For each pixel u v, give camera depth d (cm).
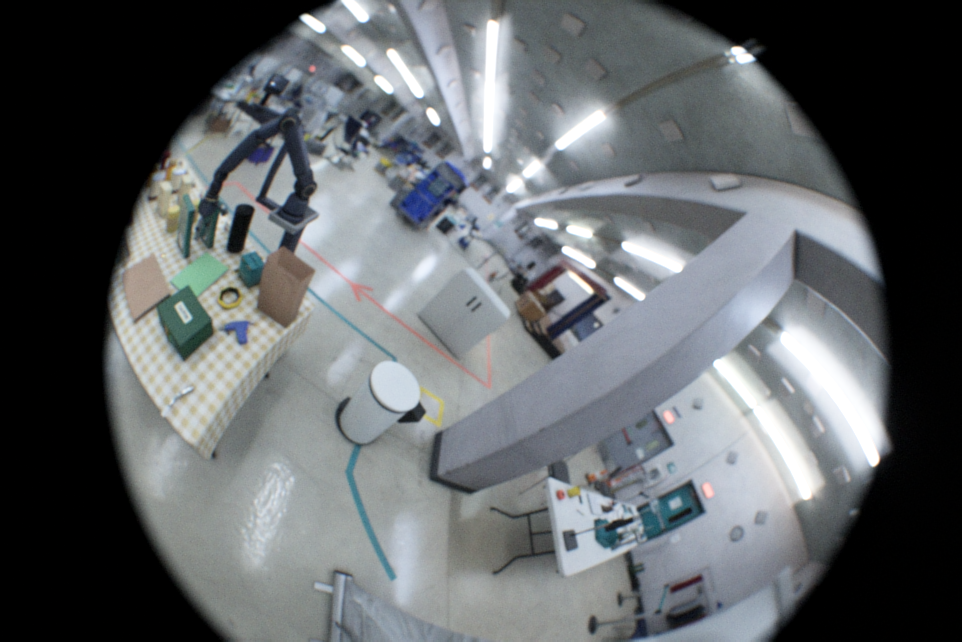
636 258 500.8
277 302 49.8
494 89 272.1
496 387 331.8
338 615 36.3
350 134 248.3
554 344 766.3
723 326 76.8
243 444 58.5
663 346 88.3
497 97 305.8
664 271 410.9
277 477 67.4
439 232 624.6
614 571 248.6
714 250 84.5
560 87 166.2
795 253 40.1
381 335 200.7
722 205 89.2
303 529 62.0
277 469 69.8
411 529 112.6
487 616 90.9
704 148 92.0
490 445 133.0
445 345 286.7
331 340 147.9
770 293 61.6
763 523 132.0
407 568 89.7
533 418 123.1
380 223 331.6
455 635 22.9
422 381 213.6
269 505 54.4
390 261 290.3
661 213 186.5
